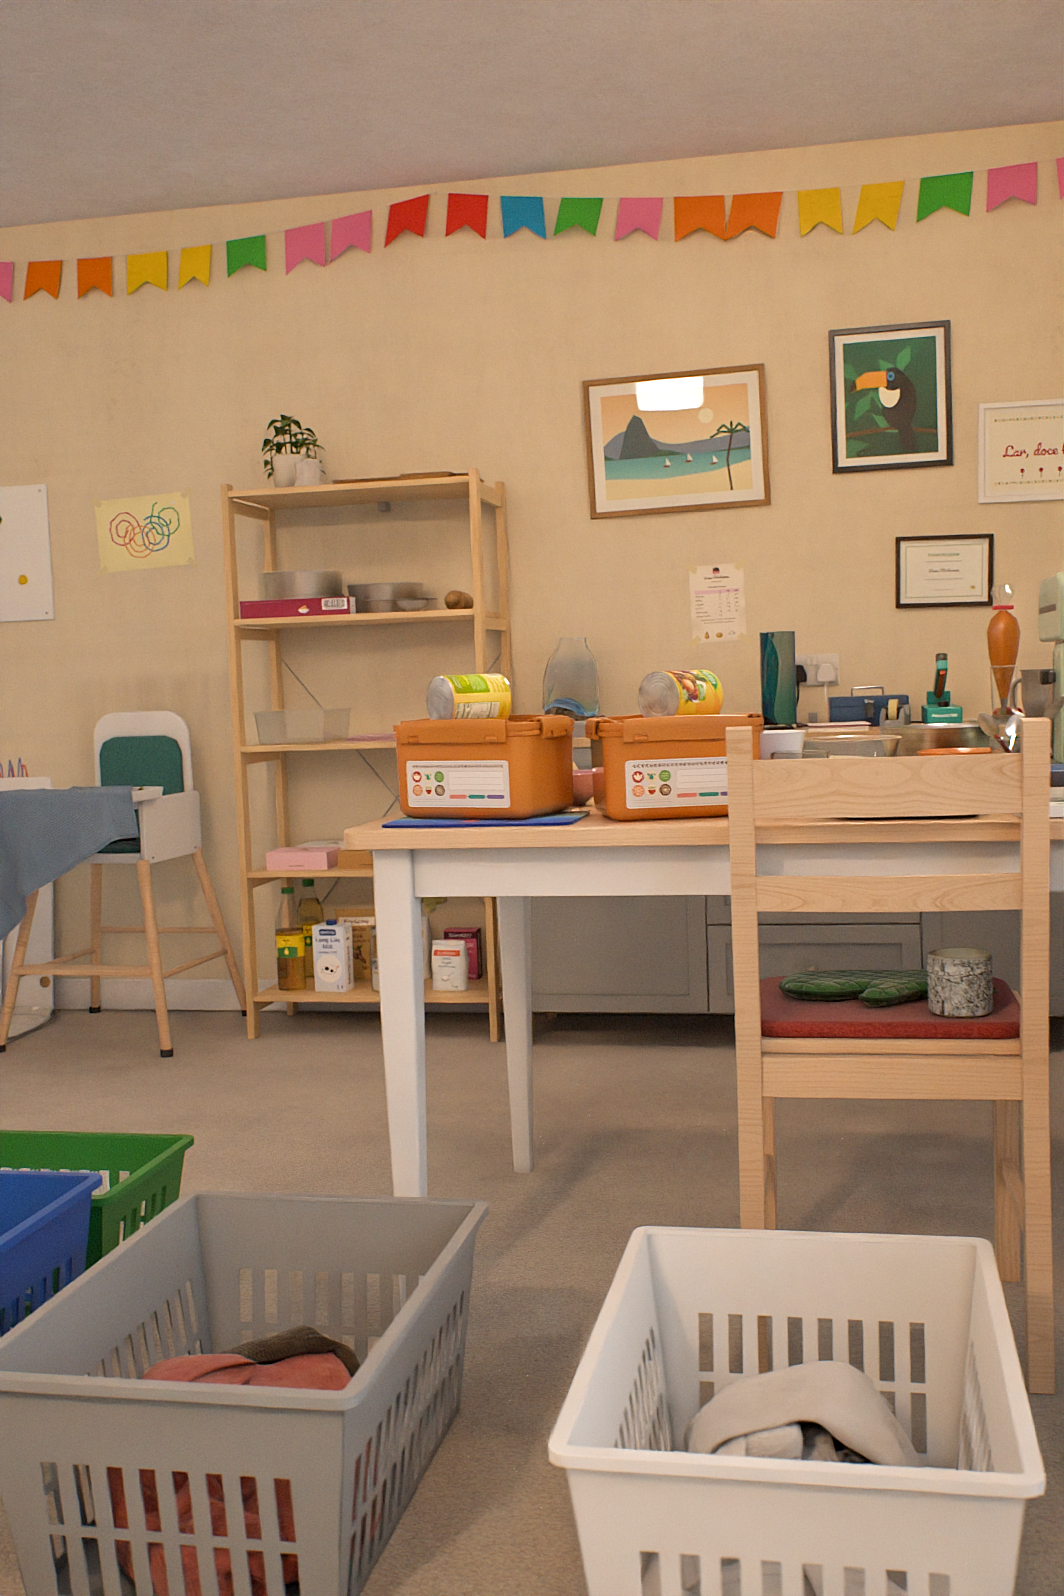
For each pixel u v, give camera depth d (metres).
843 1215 2.772
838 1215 2.773
